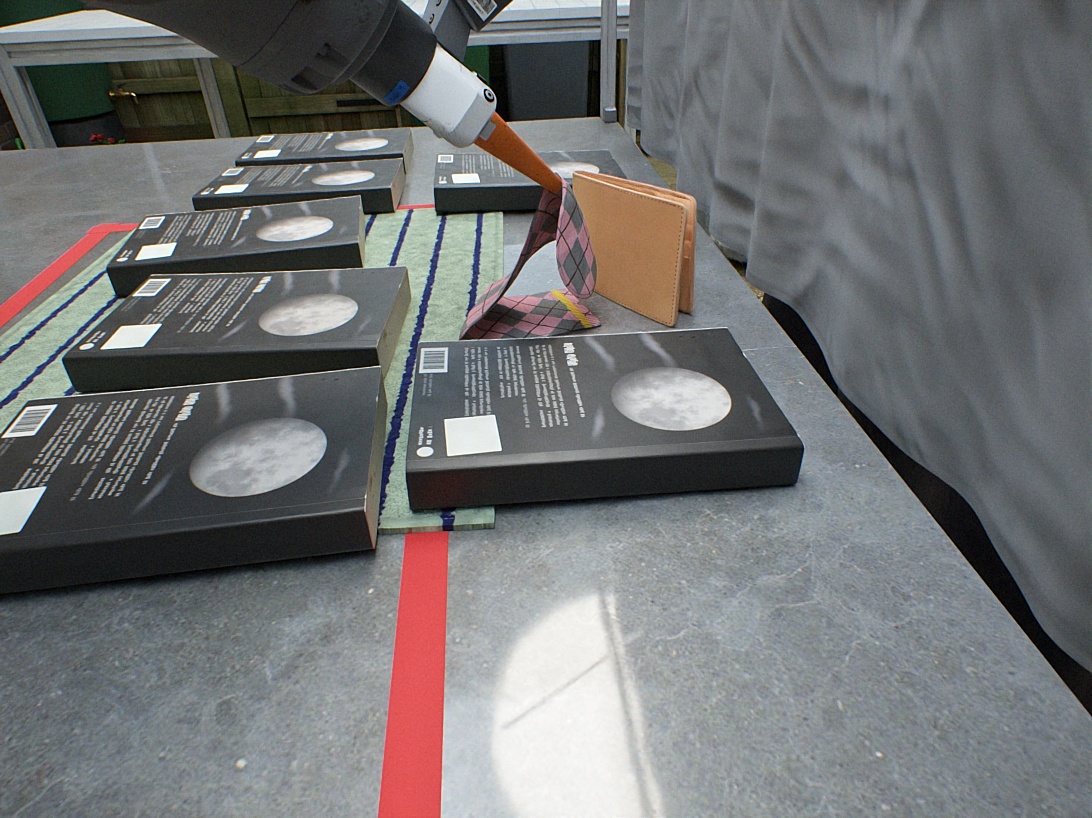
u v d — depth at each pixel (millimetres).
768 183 532
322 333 465
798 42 472
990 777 246
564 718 269
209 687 285
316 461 353
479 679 284
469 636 302
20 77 1686
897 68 363
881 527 347
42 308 577
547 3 1779
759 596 315
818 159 482
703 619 305
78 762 261
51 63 1662
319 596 323
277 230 632
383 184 734
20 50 1643
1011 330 318
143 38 1647
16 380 483
